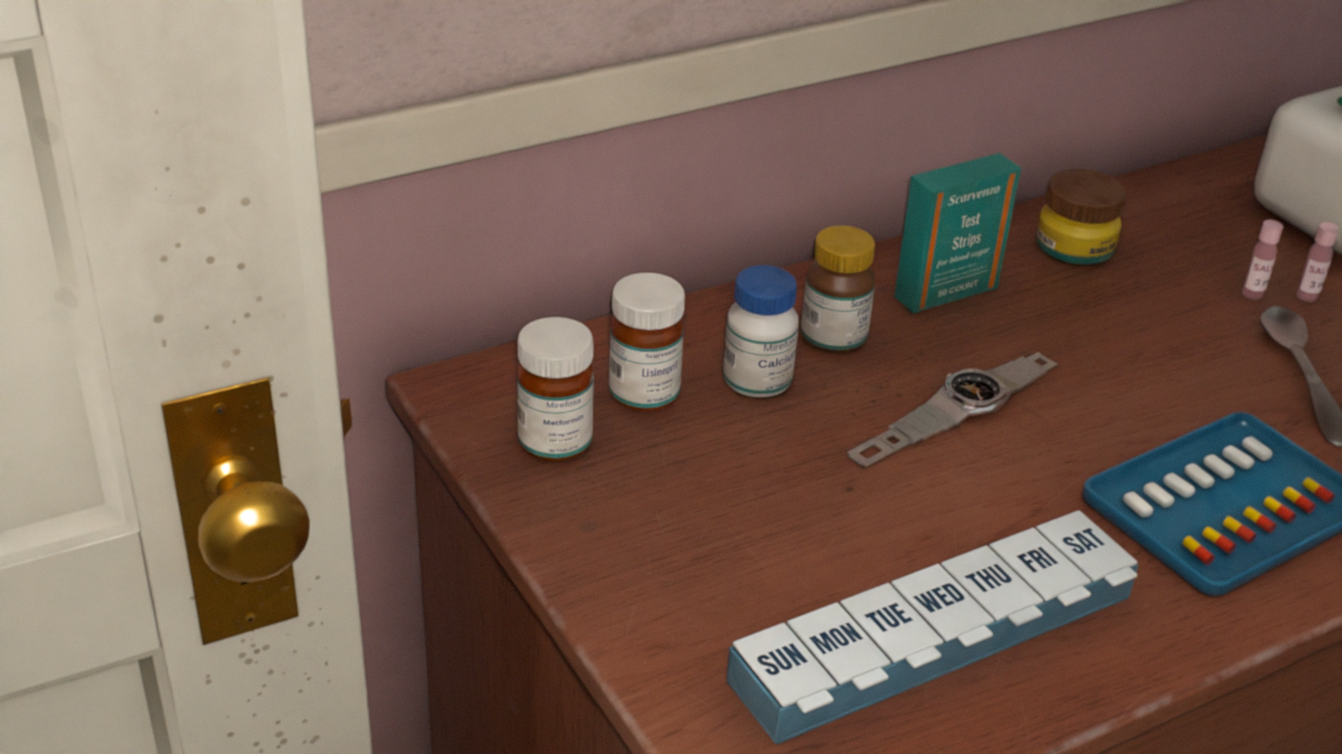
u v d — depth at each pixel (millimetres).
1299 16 1388
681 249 1184
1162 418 1086
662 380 1054
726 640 905
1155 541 969
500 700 1113
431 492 1128
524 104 1039
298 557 824
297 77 742
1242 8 1346
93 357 776
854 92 1185
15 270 744
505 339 1147
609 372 1073
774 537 975
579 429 1013
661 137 1119
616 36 1056
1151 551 973
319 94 974
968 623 882
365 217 1036
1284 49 1402
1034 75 1268
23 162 718
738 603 929
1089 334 1162
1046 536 943
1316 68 1439
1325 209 1248
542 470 1016
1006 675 893
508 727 1113
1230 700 963
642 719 857
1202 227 1290
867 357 1128
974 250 1169
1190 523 997
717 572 949
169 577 865
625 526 978
